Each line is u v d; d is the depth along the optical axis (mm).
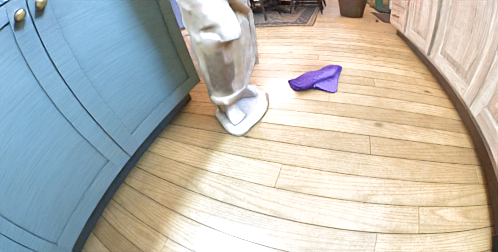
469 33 320
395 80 752
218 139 633
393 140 509
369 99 675
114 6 339
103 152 402
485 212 219
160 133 705
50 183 241
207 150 601
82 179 337
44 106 231
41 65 200
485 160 314
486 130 282
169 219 424
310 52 1083
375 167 456
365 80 779
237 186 487
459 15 345
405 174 414
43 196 213
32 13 126
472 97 360
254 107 716
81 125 333
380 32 1344
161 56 565
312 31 1443
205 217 425
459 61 421
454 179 345
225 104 588
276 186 471
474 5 236
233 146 599
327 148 537
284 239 360
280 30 1565
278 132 617
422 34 709
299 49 1140
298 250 335
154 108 582
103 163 407
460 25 360
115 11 349
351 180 444
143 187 512
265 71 958
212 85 560
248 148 584
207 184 502
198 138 651
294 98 745
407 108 602
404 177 409
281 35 1433
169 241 374
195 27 427
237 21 443
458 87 445
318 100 714
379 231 323
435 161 412
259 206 434
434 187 355
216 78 530
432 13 546
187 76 714
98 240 355
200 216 428
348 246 317
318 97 728
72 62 279
